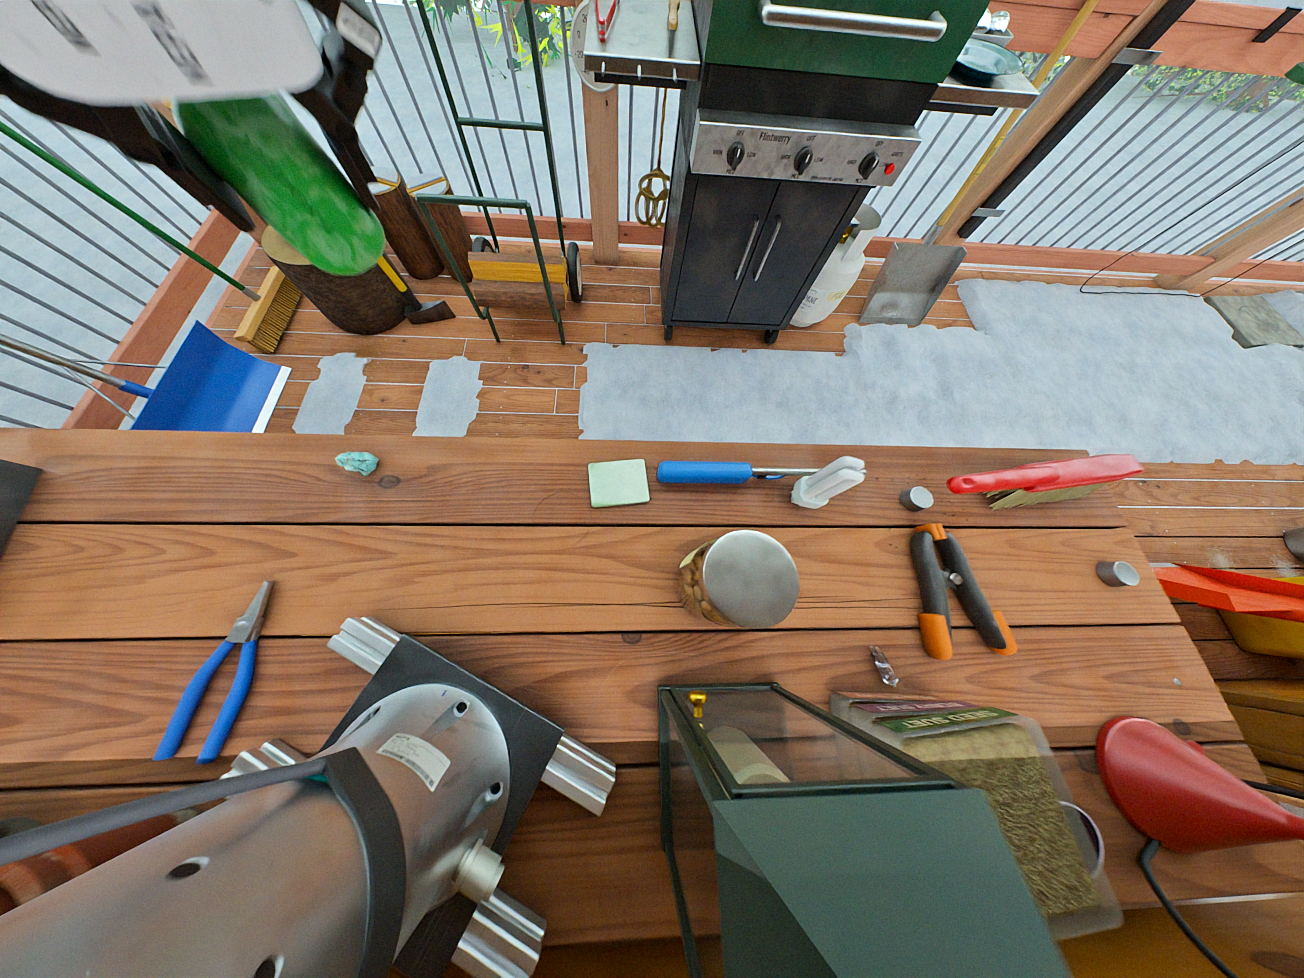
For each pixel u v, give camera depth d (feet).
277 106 0.536
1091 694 1.138
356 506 1.212
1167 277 6.344
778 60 2.444
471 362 4.811
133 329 3.973
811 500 1.199
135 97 0.399
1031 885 0.706
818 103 2.664
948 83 2.627
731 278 4.176
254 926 0.351
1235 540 4.555
